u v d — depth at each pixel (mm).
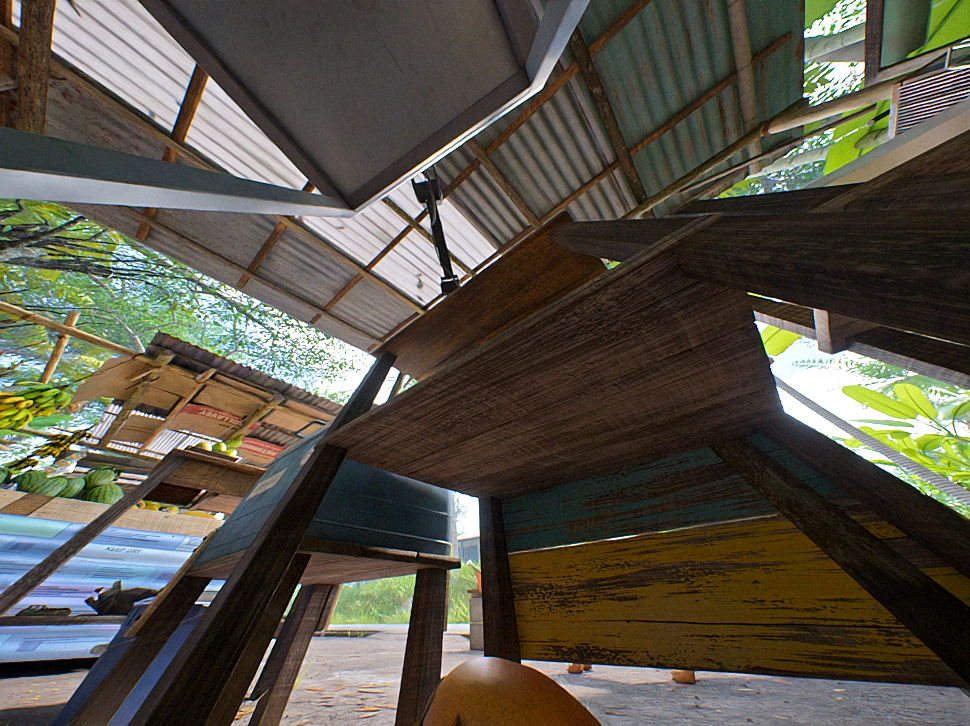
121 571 1468
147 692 524
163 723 207
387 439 459
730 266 185
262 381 2690
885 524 323
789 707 607
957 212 109
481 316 727
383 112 350
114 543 1526
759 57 1241
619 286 252
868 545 313
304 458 622
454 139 356
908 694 687
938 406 22347
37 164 110
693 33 1193
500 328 758
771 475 405
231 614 266
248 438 3255
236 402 2807
